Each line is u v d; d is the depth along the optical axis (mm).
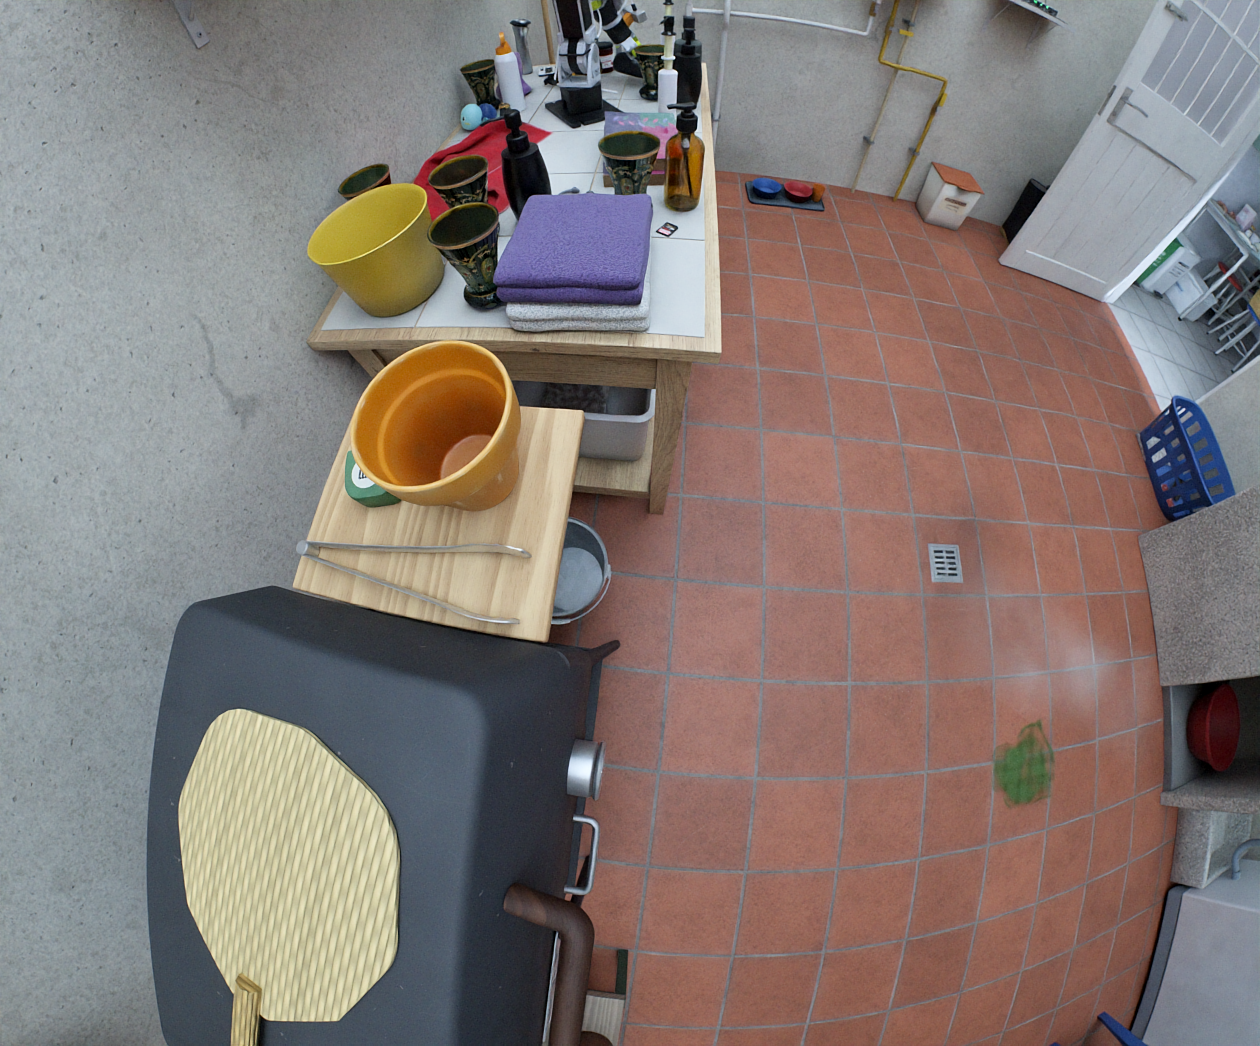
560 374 630
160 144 245
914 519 1144
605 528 1185
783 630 1042
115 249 237
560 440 440
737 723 953
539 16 1124
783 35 1281
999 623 989
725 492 1213
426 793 201
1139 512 1072
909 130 1517
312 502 597
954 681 940
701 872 800
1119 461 1168
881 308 1504
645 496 1082
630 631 1064
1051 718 847
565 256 450
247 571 468
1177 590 813
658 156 610
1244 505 579
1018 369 1366
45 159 132
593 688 832
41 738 156
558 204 503
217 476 416
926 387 1340
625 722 969
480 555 392
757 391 1355
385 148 622
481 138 747
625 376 617
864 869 760
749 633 1045
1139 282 1620
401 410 359
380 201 511
